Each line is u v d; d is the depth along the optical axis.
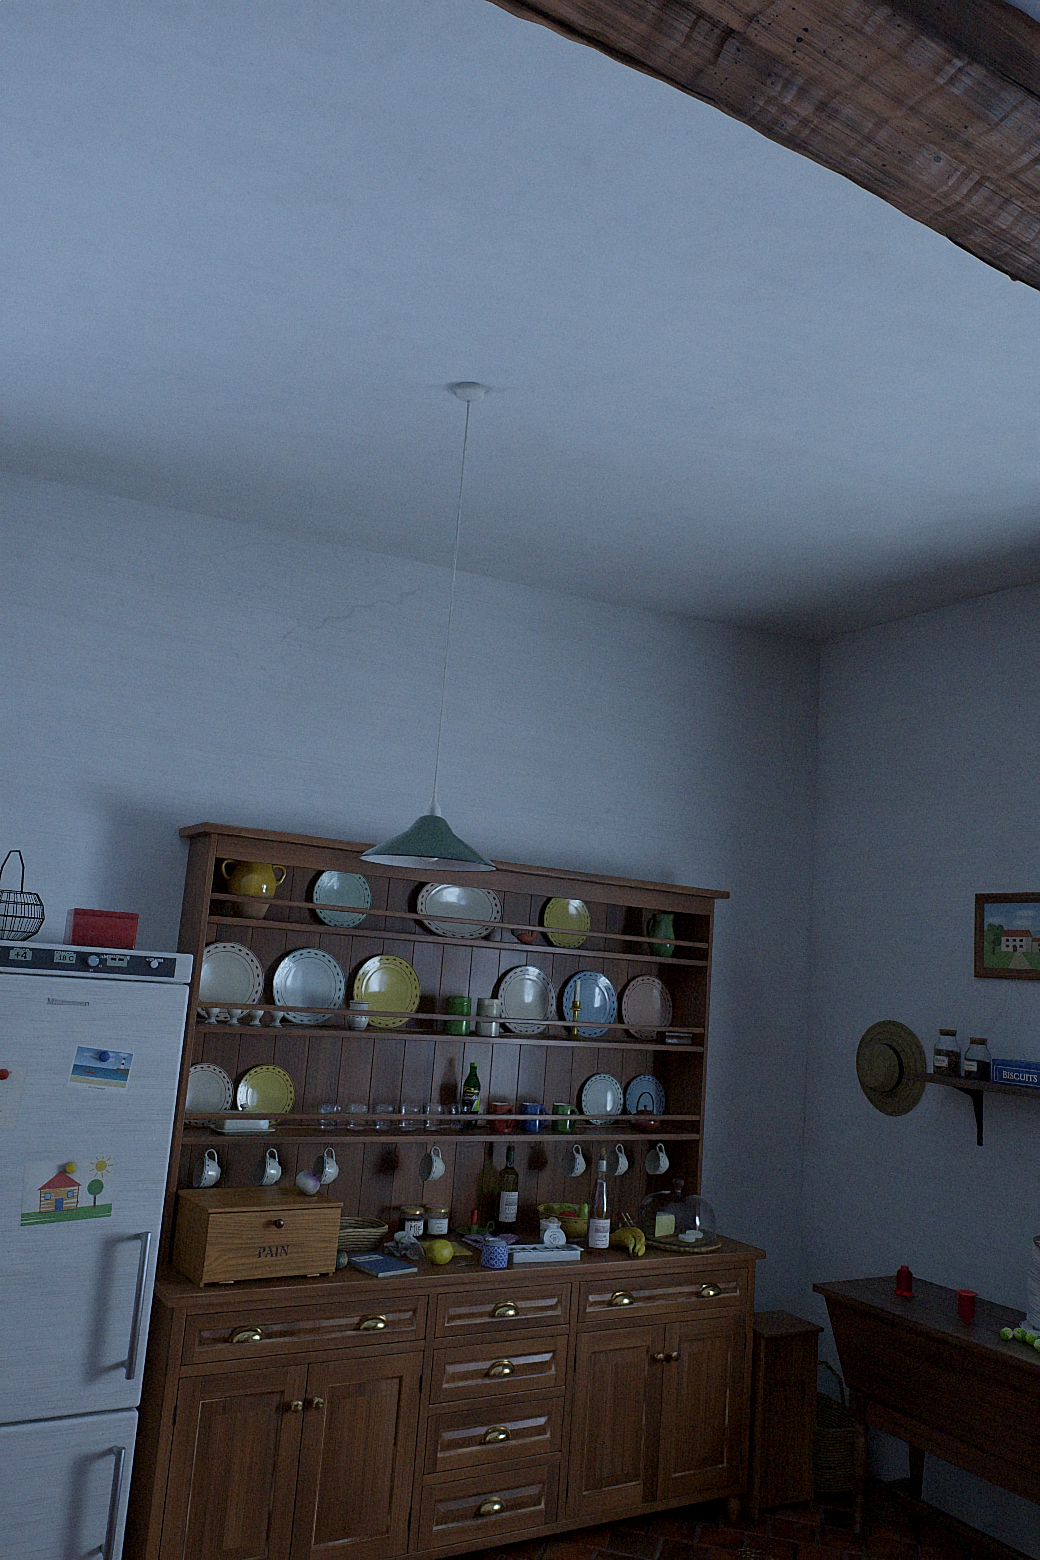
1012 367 2.755
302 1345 3.265
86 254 2.411
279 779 3.940
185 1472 3.067
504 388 2.939
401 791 4.177
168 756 3.750
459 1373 3.509
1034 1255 3.683
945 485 3.459
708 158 2.059
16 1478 2.699
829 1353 4.742
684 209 2.204
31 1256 2.762
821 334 2.635
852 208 2.185
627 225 2.258
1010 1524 3.977
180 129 2.027
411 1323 3.451
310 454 3.379
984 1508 4.067
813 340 2.662
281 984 3.838
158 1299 3.221
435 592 4.334
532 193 2.170
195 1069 3.670
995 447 3.191
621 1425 3.791
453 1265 3.607
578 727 4.617
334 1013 3.711
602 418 3.089
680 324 2.611
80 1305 2.808
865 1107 4.771
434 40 1.809
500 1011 4.253
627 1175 4.511
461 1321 3.533
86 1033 2.877
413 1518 3.384
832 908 5.087
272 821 3.912
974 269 2.367
